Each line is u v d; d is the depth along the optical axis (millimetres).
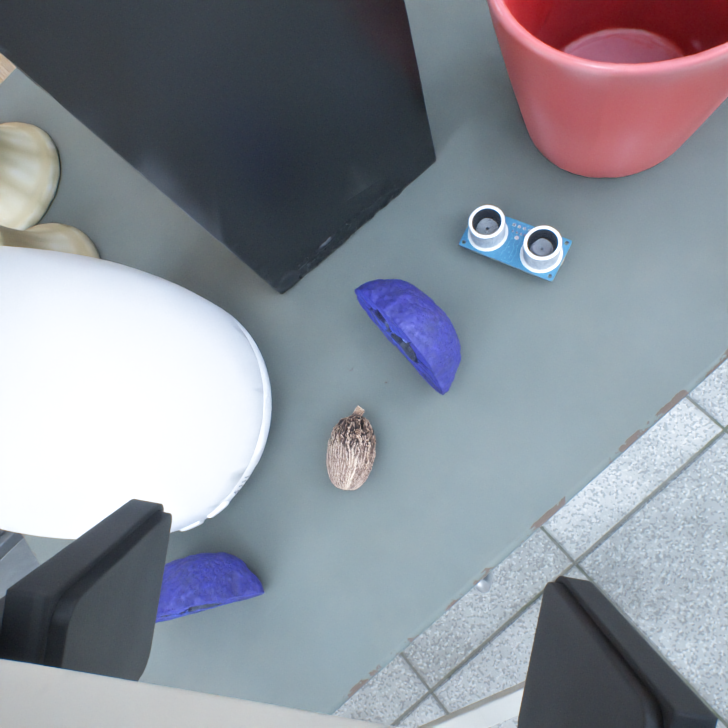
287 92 198
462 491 263
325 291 299
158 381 203
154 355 204
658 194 266
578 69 187
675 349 251
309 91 204
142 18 148
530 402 263
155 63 160
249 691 271
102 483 196
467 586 255
